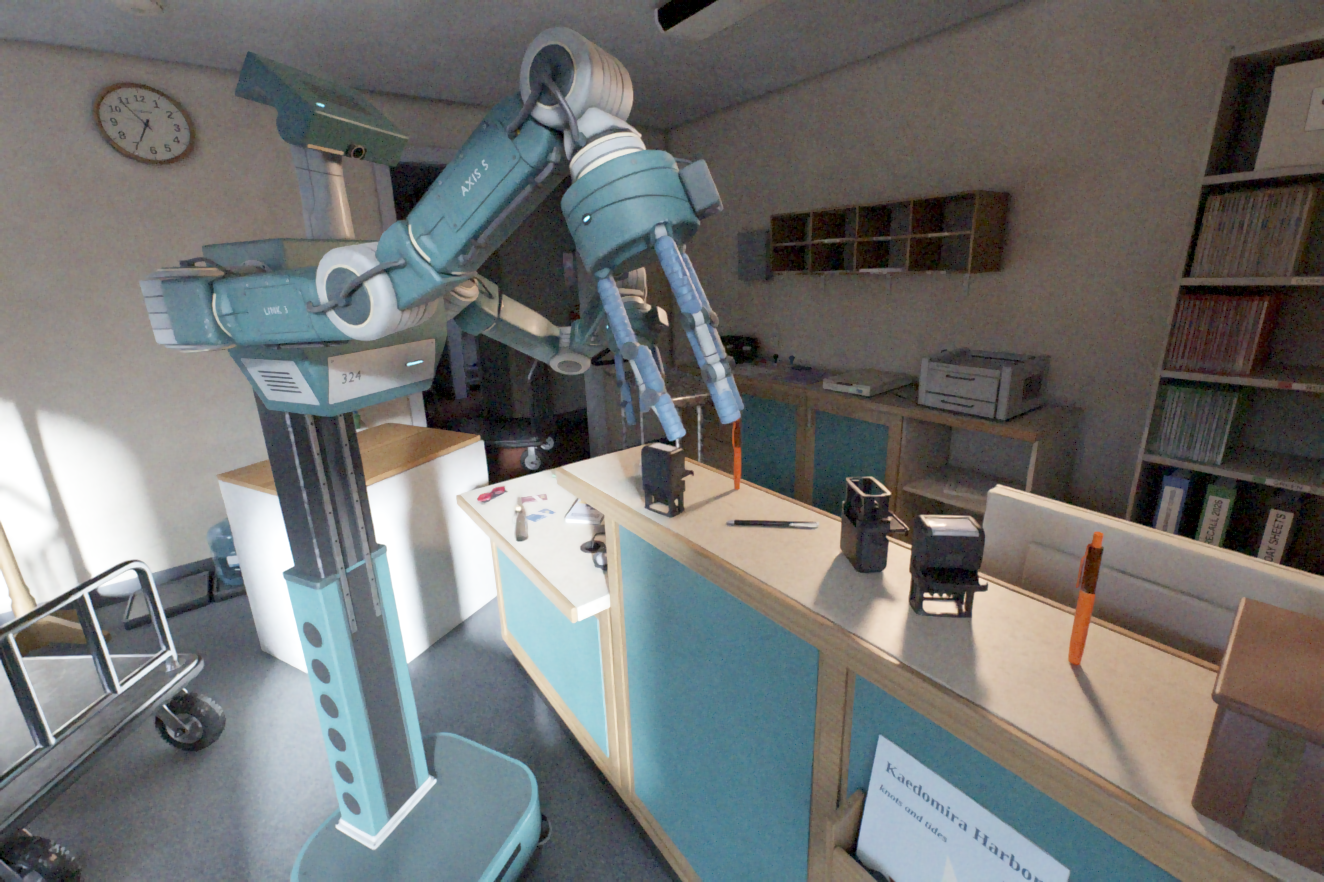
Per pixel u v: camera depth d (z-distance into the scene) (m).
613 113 0.441
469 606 2.423
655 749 1.237
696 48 2.484
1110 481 2.206
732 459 3.349
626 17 2.146
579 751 1.718
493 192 0.469
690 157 3.826
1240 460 1.748
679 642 1.068
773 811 0.923
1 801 1.317
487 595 2.522
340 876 1.149
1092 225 2.103
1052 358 2.290
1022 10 2.158
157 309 0.673
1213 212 1.623
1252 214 1.562
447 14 2.060
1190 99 1.839
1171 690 0.510
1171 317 1.714
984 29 2.271
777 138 3.207
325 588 1.055
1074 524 0.692
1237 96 1.651
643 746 1.284
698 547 0.805
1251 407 1.837
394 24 2.125
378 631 1.175
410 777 1.287
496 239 0.526
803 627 0.646
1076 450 2.281
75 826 1.558
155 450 2.626
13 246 2.248
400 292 0.549
